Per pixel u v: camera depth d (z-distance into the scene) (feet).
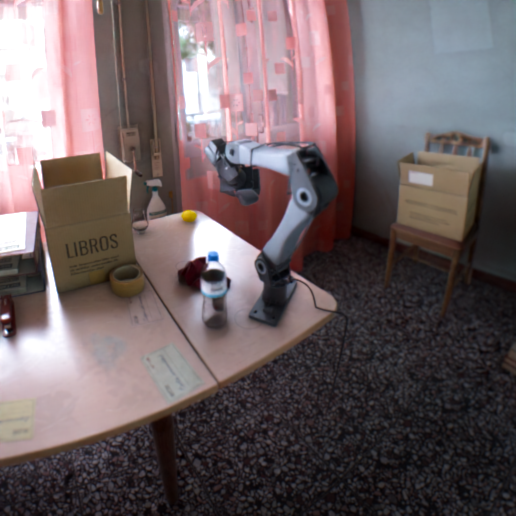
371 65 6.013
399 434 1.813
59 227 2.430
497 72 3.551
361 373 2.790
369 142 6.175
